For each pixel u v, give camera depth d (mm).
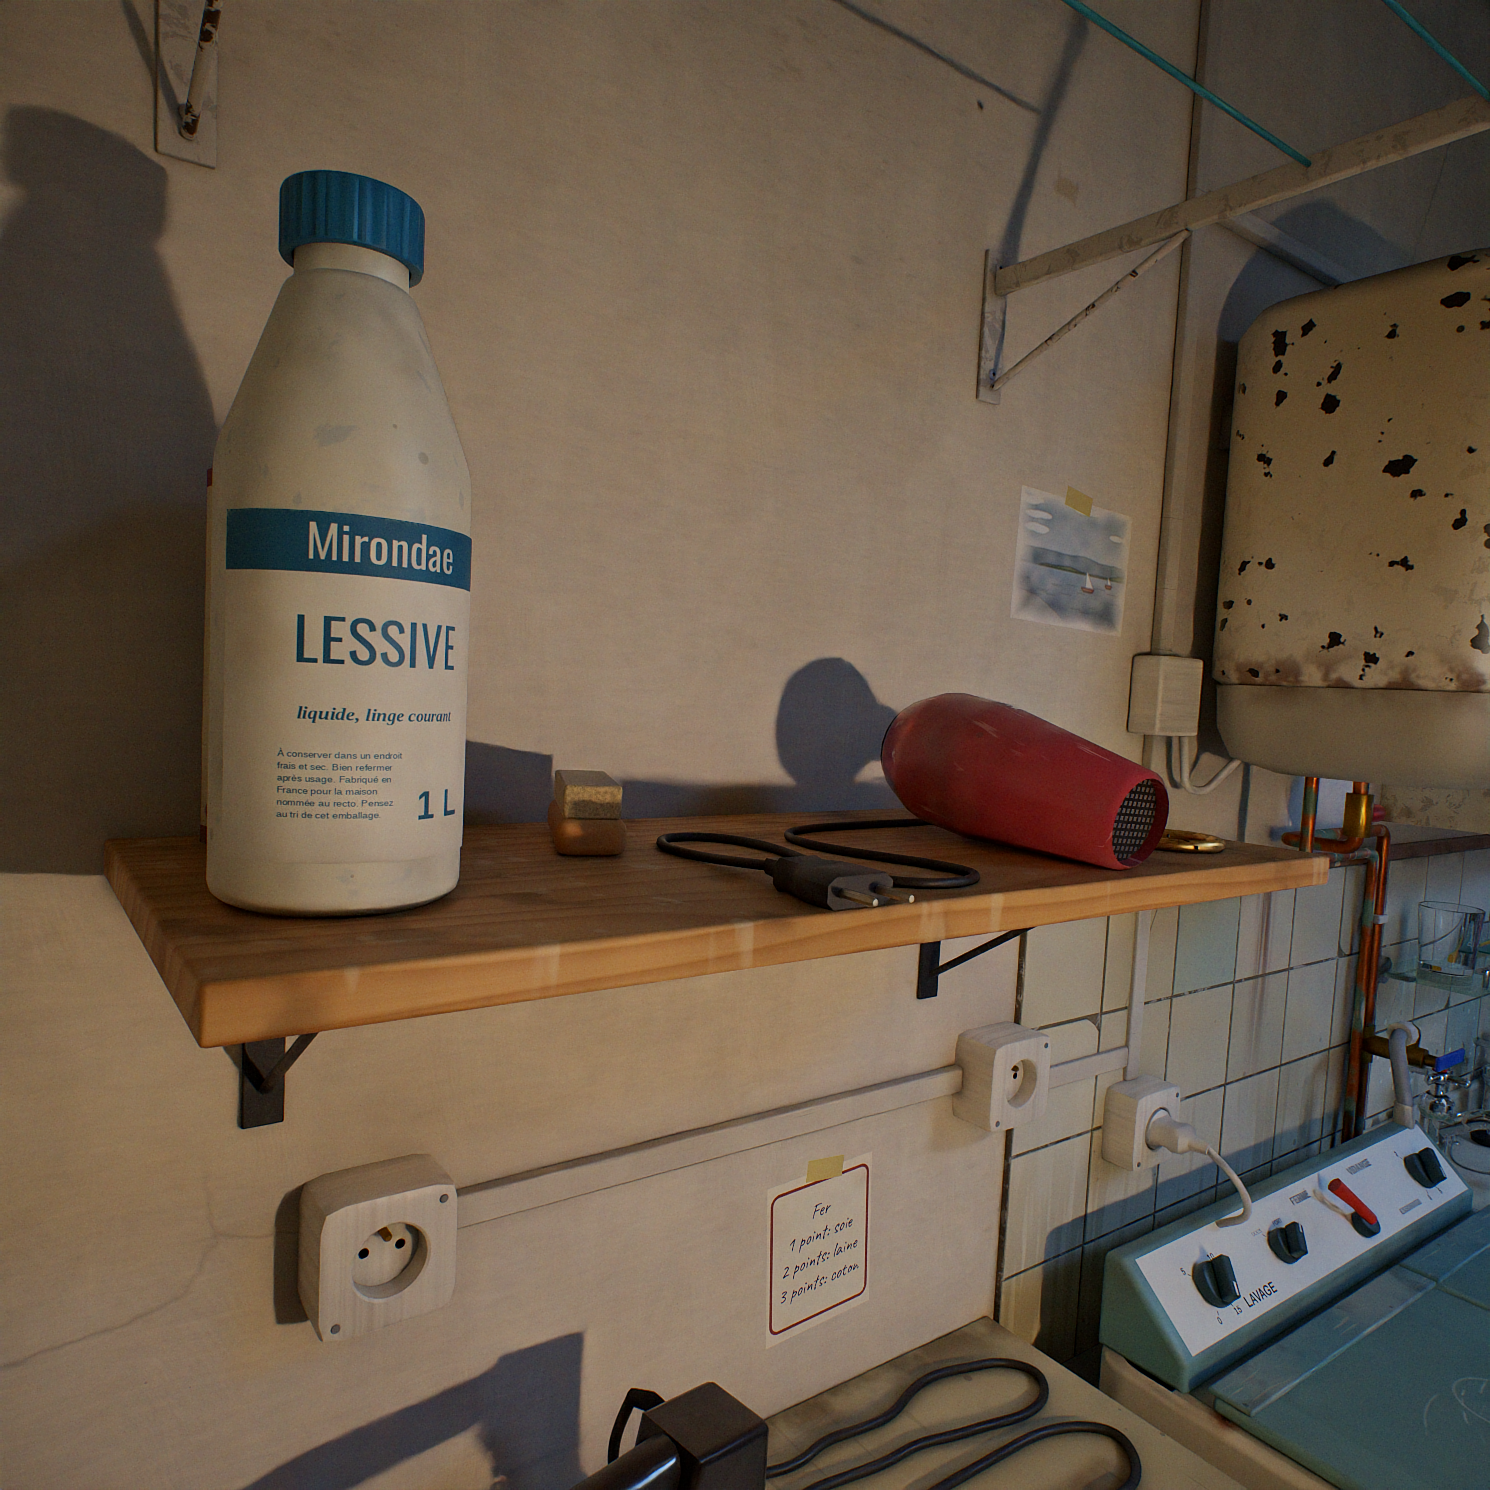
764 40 654
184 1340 521
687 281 637
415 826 357
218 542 345
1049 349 837
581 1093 642
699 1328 713
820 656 724
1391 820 1248
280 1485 555
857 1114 769
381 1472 587
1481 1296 927
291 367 338
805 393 697
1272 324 903
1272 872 598
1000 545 823
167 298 478
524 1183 612
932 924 434
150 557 483
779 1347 758
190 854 452
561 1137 637
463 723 383
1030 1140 900
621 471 622
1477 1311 903
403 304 360
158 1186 508
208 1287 525
